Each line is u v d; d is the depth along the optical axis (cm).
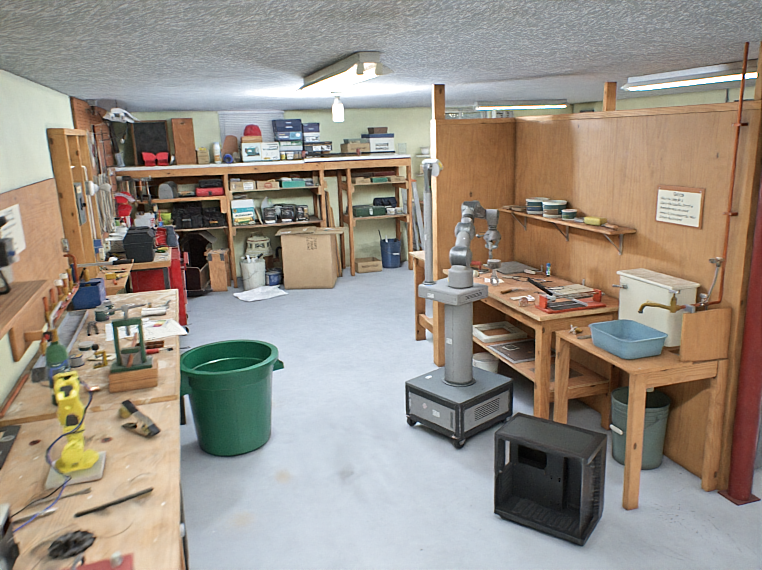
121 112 509.3
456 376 379.9
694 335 295.0
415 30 206.5
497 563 269.8
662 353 307.8
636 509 304.8
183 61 271.4
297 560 275.7
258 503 319.0
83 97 481.1
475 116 943.3
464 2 164.1
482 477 335.9
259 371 360.5
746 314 292.3
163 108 684.3
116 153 703.7
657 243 341.1
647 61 340.5
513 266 468.6
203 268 738.5
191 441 386.5
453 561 271.8
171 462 183.5
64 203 379.1
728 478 317.3
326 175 837.4
